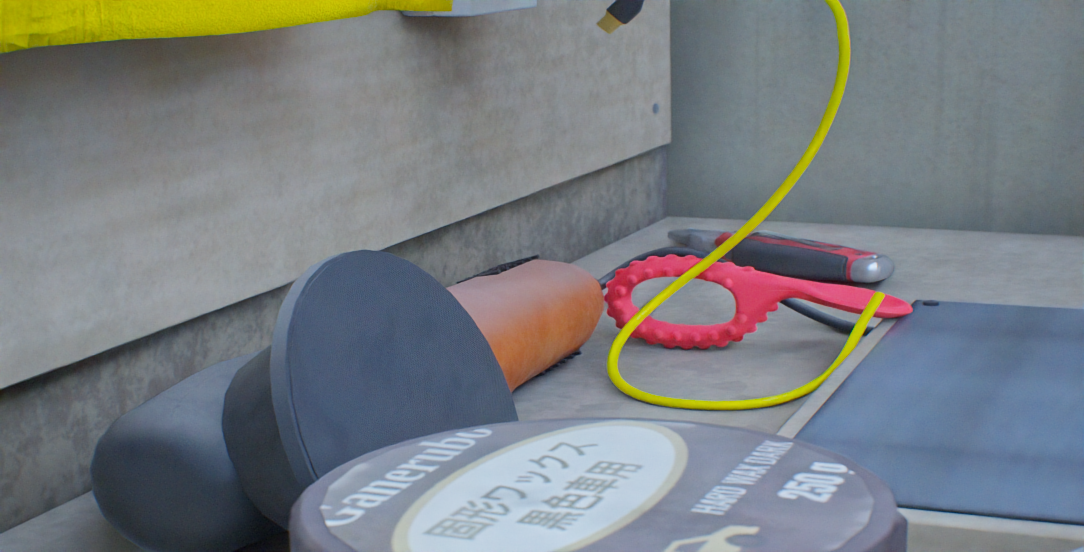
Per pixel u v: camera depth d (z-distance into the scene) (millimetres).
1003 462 565
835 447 585
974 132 1068
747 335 830
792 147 1115
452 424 543
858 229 1093
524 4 814
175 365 675
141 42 615
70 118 584
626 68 1037
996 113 1059
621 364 783
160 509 523
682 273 791
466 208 860
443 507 387
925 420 613
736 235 770
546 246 989
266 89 689
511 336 681
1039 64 1042
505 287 716
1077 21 1027
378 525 376
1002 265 976
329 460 482
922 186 1089
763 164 1125
